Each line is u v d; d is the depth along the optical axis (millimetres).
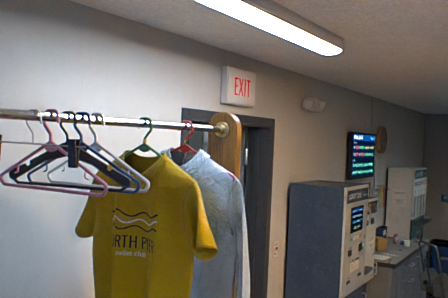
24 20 1929
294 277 3923
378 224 6169
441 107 6722
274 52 3119
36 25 1975
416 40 2587
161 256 1650
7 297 1936
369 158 5491
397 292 5011
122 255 1725
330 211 3784
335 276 3775
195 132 7542
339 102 4807
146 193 1690
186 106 2810
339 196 3751
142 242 1720
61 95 2094
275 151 3748
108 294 1799
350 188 3794
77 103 2167
